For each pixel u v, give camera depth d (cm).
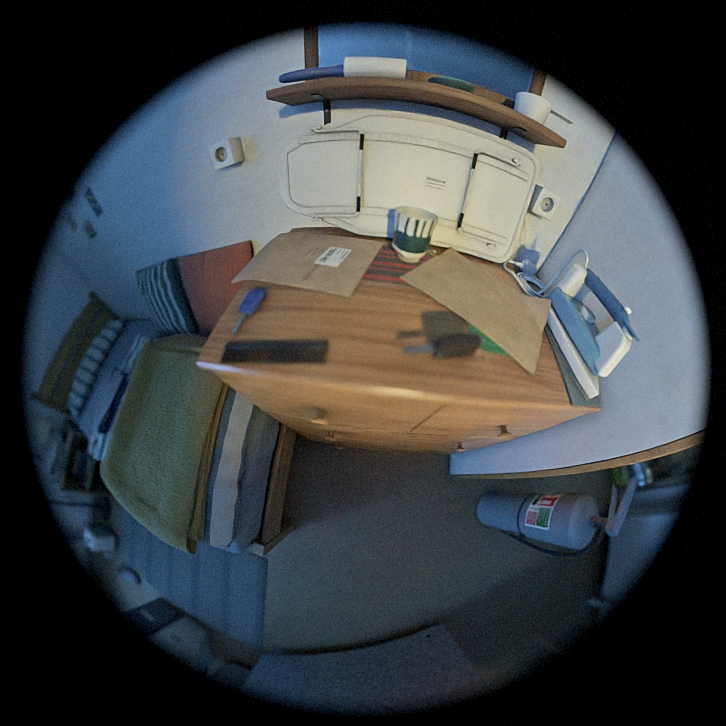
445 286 31.0
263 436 56.9
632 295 14.0
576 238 25.1
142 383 41.8
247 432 48.7
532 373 23.3
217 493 35.5
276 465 61.3
